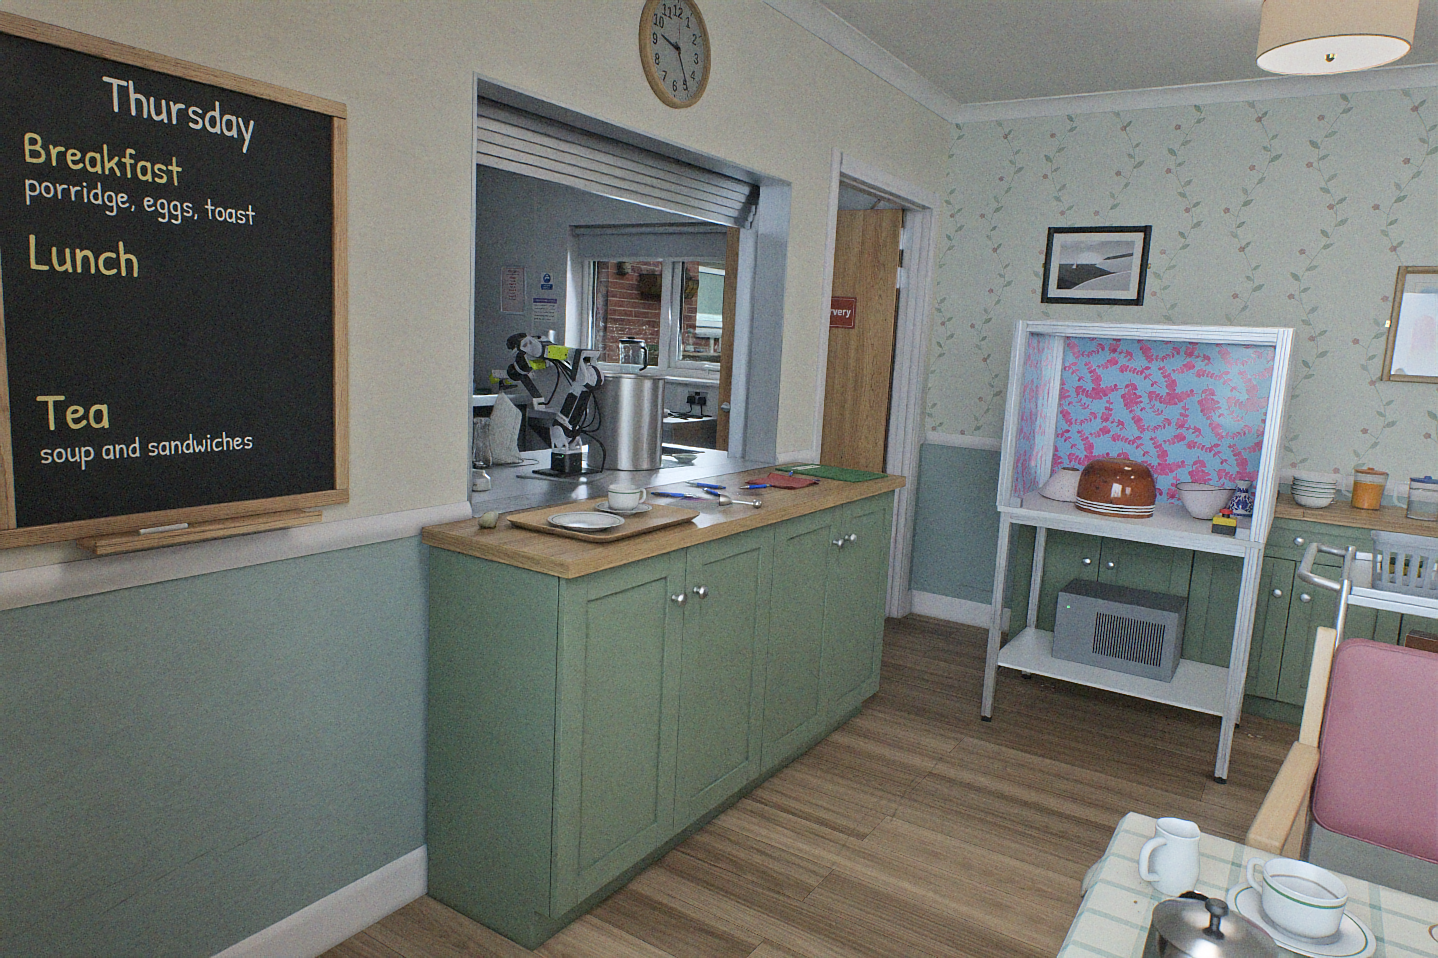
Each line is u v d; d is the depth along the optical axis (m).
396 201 1.988
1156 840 1.122
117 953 1.691
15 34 1.378
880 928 2.244
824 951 2.148
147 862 1.717
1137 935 1.053
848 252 4.705
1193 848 1.122
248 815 1.876
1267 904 1.067
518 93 2.246
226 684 1.802
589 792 2.104
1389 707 1.667
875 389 4.696
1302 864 1.097
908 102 4.135
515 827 2.085
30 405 1.460
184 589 1.711
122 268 1.545
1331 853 2.277
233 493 1.752
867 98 3.792
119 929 1.689
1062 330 3.237
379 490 2.043
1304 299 3.865
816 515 2.883
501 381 3.075
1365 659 1.696
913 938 2.213
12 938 1.544
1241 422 3.528
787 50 3.231
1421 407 3.689
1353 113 3.718
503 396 3.113
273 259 1.761
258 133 1.708
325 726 2.002
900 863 2.531
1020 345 3.327
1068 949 1.023
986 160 4.510
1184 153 4.052
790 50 3.248
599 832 2.154
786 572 2.778
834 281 4.762
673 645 2.302
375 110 1.919
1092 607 3.505
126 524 1.591
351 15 1.848
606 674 2.102
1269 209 3.902
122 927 1.693
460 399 2.202
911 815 2.793
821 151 3.524
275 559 1.847
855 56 3.633
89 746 1.608
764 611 2.676
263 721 1.878
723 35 2.905
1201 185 4.028
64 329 1.486
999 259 4.521
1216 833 2.786
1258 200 3.920
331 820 2.044
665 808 2.364
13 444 1.447
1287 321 3.905
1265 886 1.070
